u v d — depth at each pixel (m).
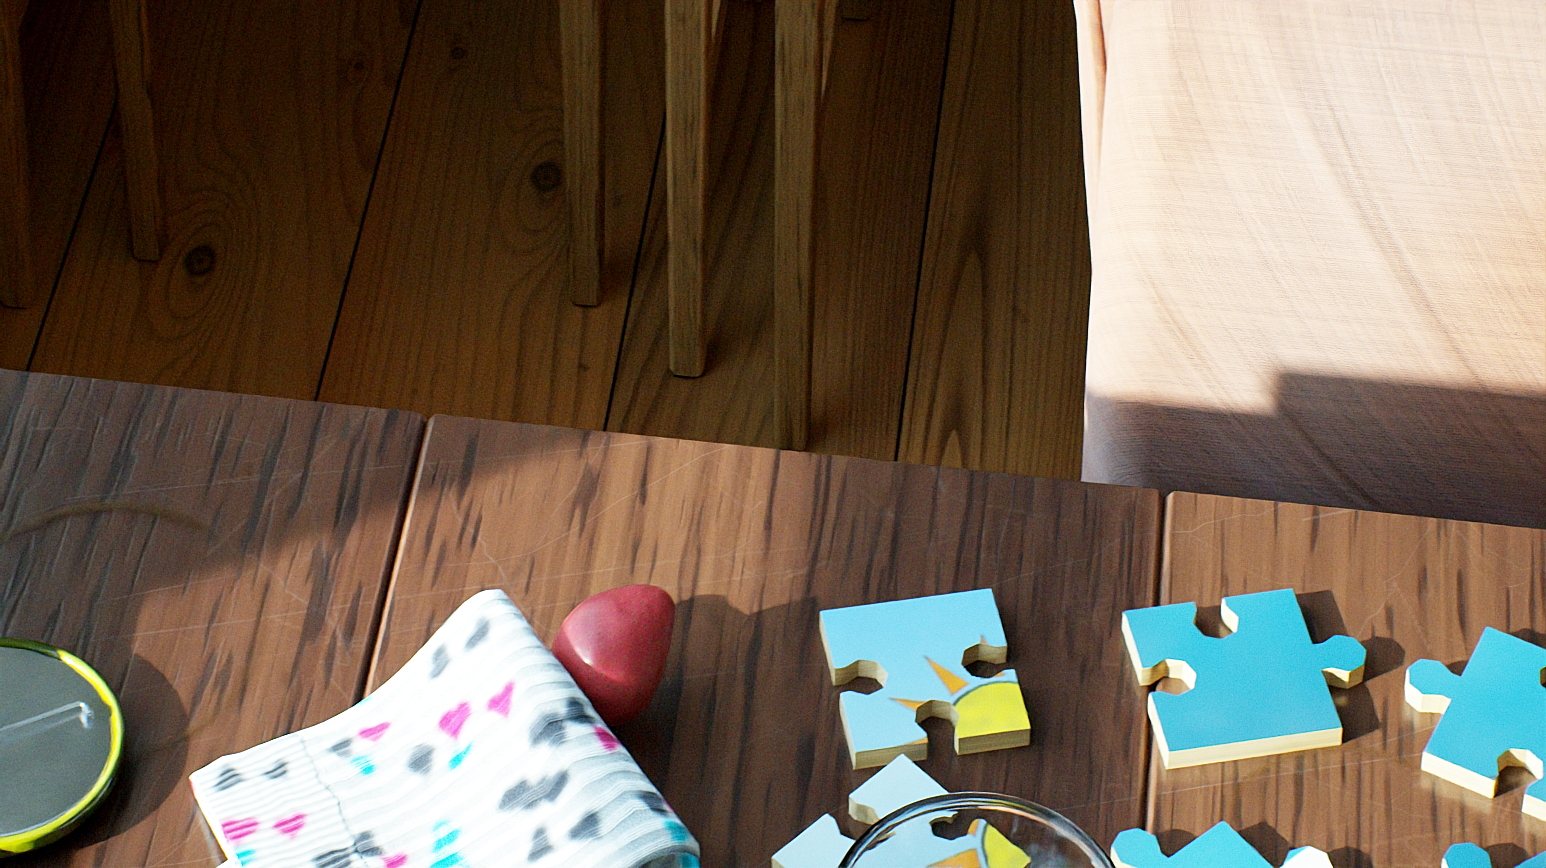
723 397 2.223
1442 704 0.991
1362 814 0.971
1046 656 1.002
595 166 2.219
